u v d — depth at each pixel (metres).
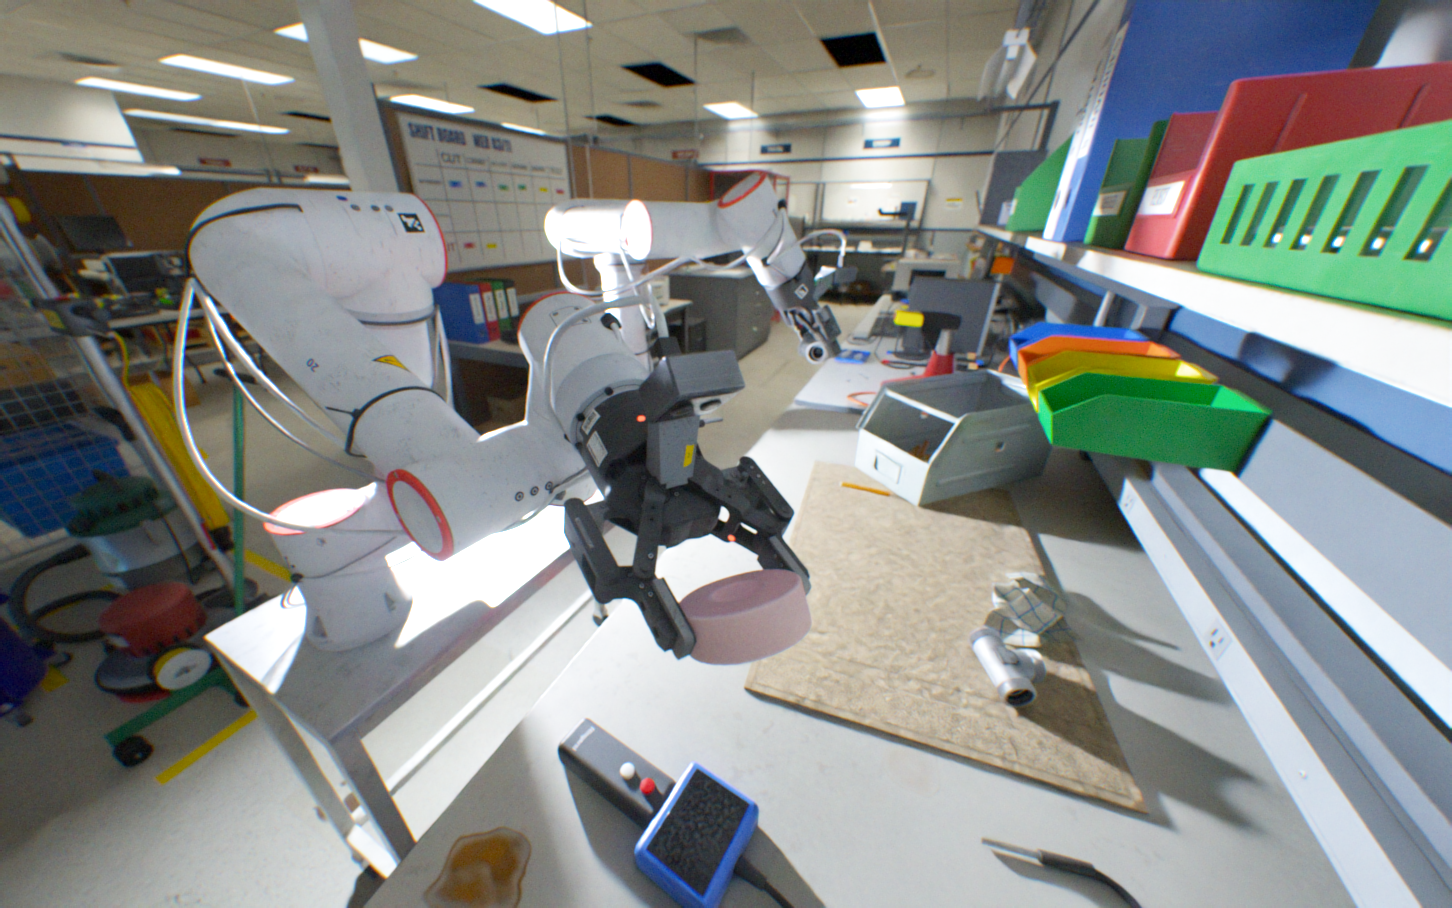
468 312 2.584
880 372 1.675
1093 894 0.382
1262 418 0.513
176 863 1.125
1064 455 1.091
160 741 1.386
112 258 3.695
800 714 0.519
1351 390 0.509
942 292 1.825
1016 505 0.900
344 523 0.673
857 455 1.016
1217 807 0.438
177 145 10.442
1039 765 0.467
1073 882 0.388
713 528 0.311
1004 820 0.428
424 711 1.473
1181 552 0.584
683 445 0.282
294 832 1.183
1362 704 0.381
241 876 1.104
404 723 1.438
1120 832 0.420
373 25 4.547
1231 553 0.553
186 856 1.138
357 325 0.429
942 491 0.887
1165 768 0.469
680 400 0.231
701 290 4.764
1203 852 0.407
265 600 1.713
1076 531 0.825
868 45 4.991
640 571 0.246
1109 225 0.569
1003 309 2.218
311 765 0.911
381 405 0.375
